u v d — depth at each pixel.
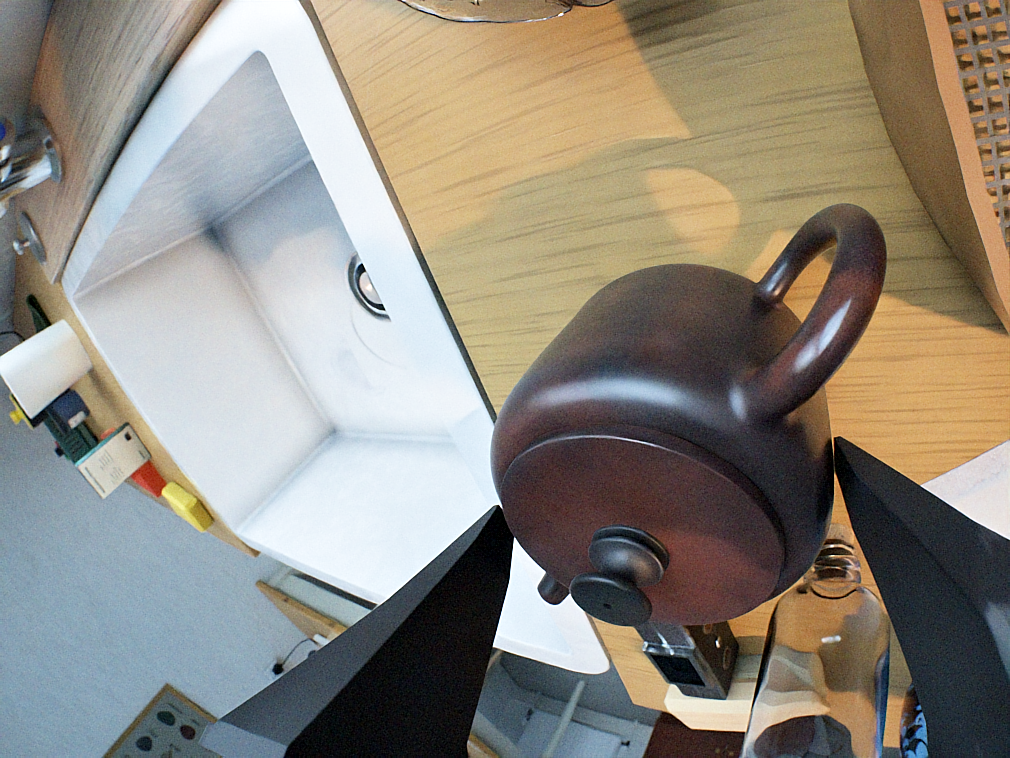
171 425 0.567
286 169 0.483
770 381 0.069
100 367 0.550
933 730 0.051
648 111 0.107
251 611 1.850
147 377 0.542
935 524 0.055
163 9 0.138
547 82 0.114
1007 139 0.065
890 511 0.062
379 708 0.076
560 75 0.111
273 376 0.698
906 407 0.114
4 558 1.081
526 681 3.263
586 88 0.110
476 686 0.099
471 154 0.136
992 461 0.105
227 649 1.730
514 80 0.117
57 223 0.326
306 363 0.701
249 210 0.561
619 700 2.716
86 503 1.353
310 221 0.520
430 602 0.093
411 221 0.162
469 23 0.112
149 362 0.545
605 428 0.084
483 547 0.111
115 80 0.177
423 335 0.193
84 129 0.217
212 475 0.611
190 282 0.591
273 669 1.856
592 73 0.107
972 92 0.066
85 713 1.193
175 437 0.570
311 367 0.700
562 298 0.152
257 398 0.675
